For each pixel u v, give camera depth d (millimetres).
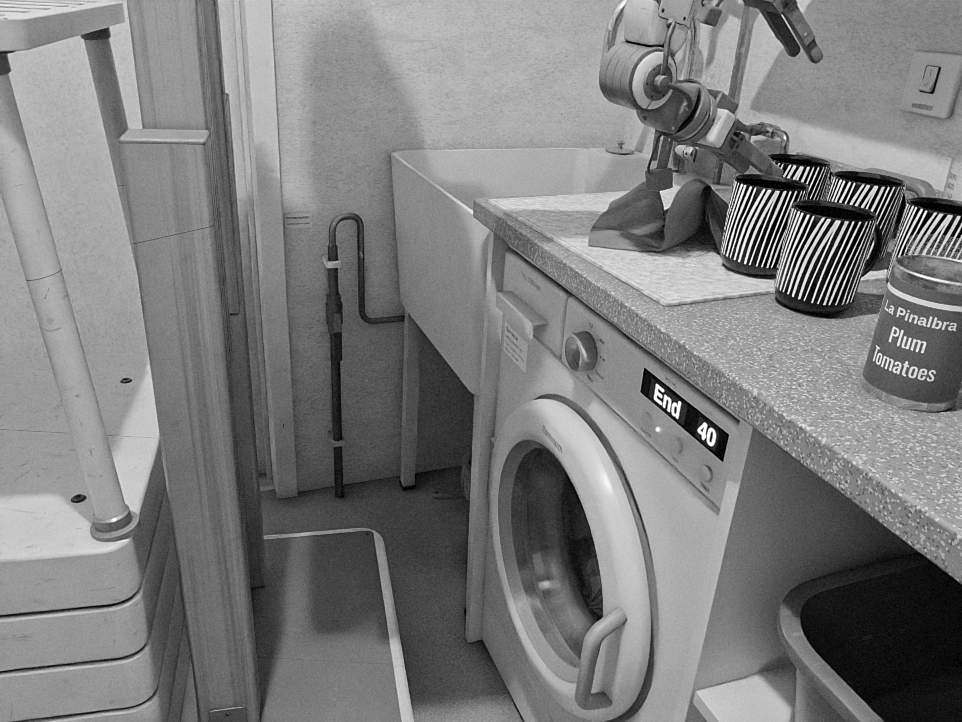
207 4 957
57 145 1611
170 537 1124
